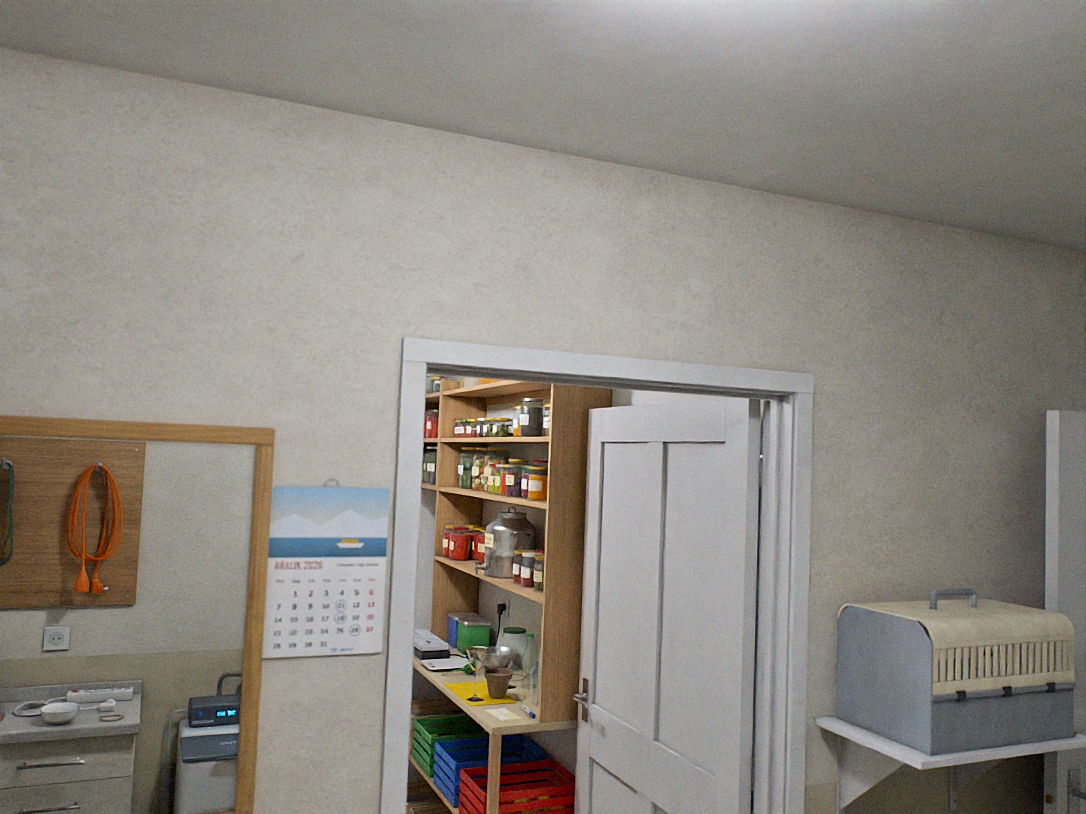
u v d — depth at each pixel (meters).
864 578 2.392
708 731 2.518
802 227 2.352
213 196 1.767
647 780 2.776
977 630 2.108
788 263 2.329
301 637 1.797
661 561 2.795
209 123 1.769
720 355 2.234
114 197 1.696
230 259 1.775
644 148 2.024
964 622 2.112
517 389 4.012
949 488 2.527
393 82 1.716
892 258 2.474
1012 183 2.166
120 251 1.696
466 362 1.950
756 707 2.378
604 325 2.106
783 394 2.318
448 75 1.674
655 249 2.169
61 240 1.657
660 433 2.827
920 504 2.482
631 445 3.022
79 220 1.670
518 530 3.828
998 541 2.597
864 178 2.172
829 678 2.333
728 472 2.480
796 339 2.330
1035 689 2.162
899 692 2.120
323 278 1.847
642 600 2.895
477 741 3.853
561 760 3.628
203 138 1.763
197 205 1.754
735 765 2.374
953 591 2.273
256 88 1.770
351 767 1.833
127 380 1.693
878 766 2.217
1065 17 1.375
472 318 1.975
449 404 4.609
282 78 1.717
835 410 2.374
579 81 1.678
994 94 1.663
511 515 3.870
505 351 1.988
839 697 2.301
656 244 2.171
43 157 1.650
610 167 2.128
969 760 2.047
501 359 1.983
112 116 1.699
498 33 1.500
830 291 2.382
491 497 3.846
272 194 1.812
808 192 2.300
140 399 1.701
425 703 4.430
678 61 1.578
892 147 1.956
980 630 2.112
